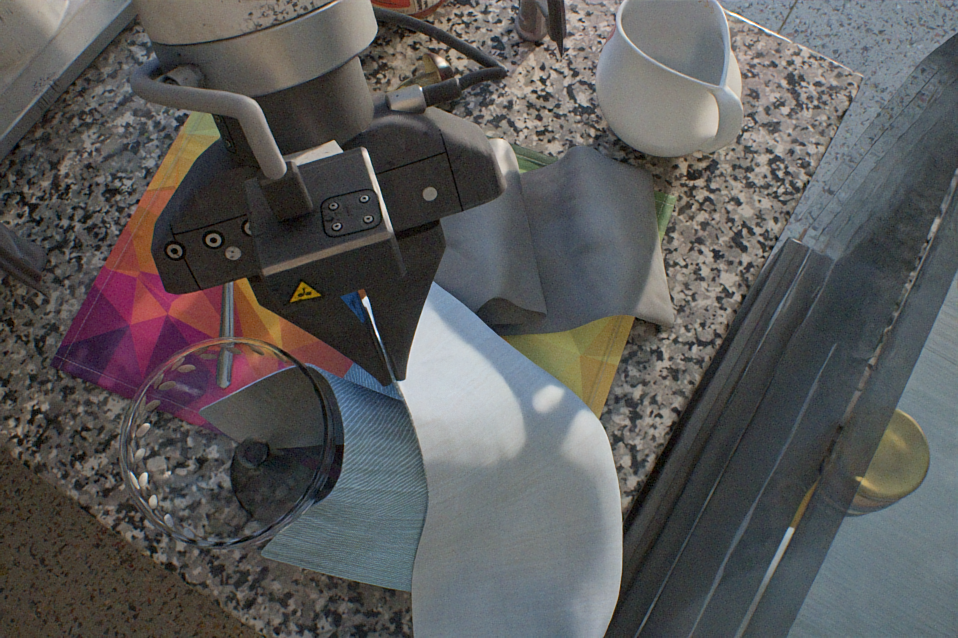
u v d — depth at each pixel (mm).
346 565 457
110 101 618
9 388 548
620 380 544
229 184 312
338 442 495
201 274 329
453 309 482
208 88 282
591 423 508
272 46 271
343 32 283
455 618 494
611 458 511
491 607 497
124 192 593
